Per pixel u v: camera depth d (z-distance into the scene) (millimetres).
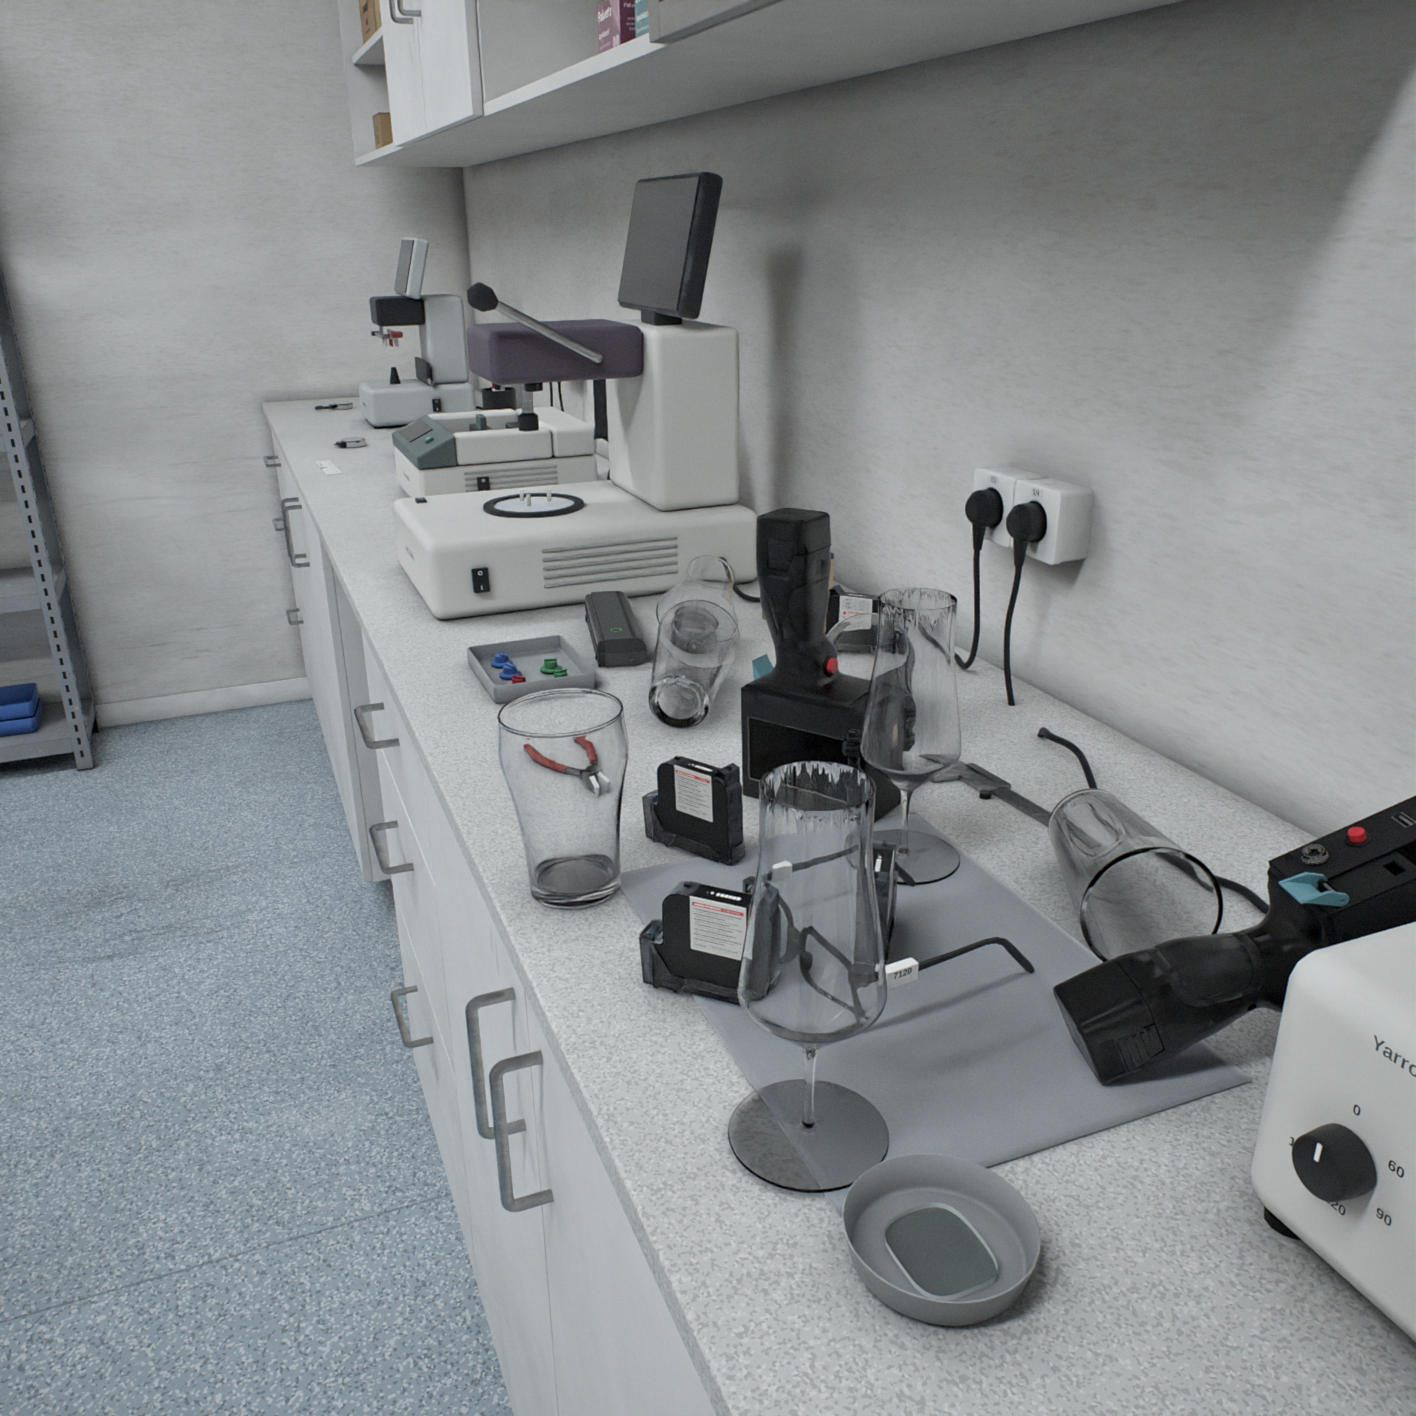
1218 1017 658
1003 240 1214
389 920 2562
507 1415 1490
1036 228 1164
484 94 1824
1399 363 832
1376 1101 501
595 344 1515
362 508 2108
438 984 1454
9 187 3058
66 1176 1877
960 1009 740
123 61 3057
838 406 1584
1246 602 990
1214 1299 542
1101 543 1145
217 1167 1891
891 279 1418
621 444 1690
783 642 966
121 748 3436
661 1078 687
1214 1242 572
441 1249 1734
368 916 2578
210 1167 1891
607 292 2395
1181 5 961
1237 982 654
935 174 1305
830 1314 537
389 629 1467
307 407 3326
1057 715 1185
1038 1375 507
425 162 3075
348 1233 1764
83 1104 2032
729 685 1274
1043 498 1152
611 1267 749
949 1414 491
